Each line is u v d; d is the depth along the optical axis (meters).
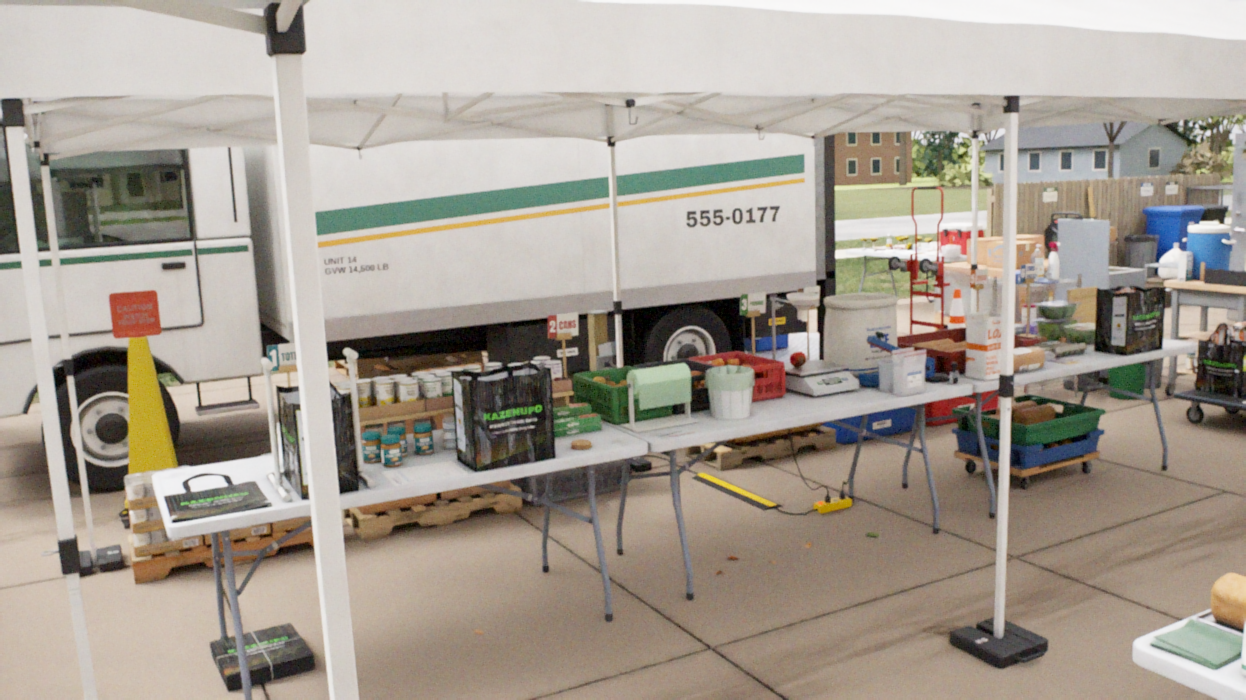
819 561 4.830
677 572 4.772
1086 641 3.892
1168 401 7.619
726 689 3.669
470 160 6.970
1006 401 3.704
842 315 5.267
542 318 7.683
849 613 4.251
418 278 6.906
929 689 3.598
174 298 6.383
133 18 2.229
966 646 3.846
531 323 7.444
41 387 2.251
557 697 3.661
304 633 4.260
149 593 4.735
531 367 4.134
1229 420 6.998
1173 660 2.198
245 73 2.357
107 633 4.308
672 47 2.868
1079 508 5.384
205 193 6.415
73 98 2.211
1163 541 4.861
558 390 4.522
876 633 4.056
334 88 2.458
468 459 3.941
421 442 4.138
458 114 4.038
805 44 3.071
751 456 6.647
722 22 2.930
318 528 1.319
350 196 6.625
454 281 7.027
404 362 9.639
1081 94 3.673
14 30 2.125
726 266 8.045
